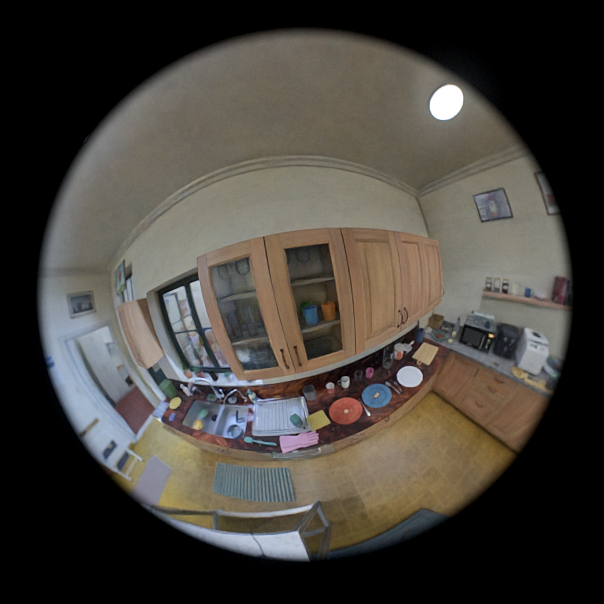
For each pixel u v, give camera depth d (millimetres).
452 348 606
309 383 947
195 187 514
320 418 595
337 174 762
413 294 655
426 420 407
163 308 783
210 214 638
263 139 361
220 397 743
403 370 776
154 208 369
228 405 724
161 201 379
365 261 552
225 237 699
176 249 607
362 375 952
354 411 590
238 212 688
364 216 859
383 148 399
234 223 696
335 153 594
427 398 695
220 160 412
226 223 683
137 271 464
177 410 378
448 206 545
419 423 437
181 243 613
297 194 744
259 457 364
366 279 566
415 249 618
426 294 699
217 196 619
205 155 283
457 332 717
